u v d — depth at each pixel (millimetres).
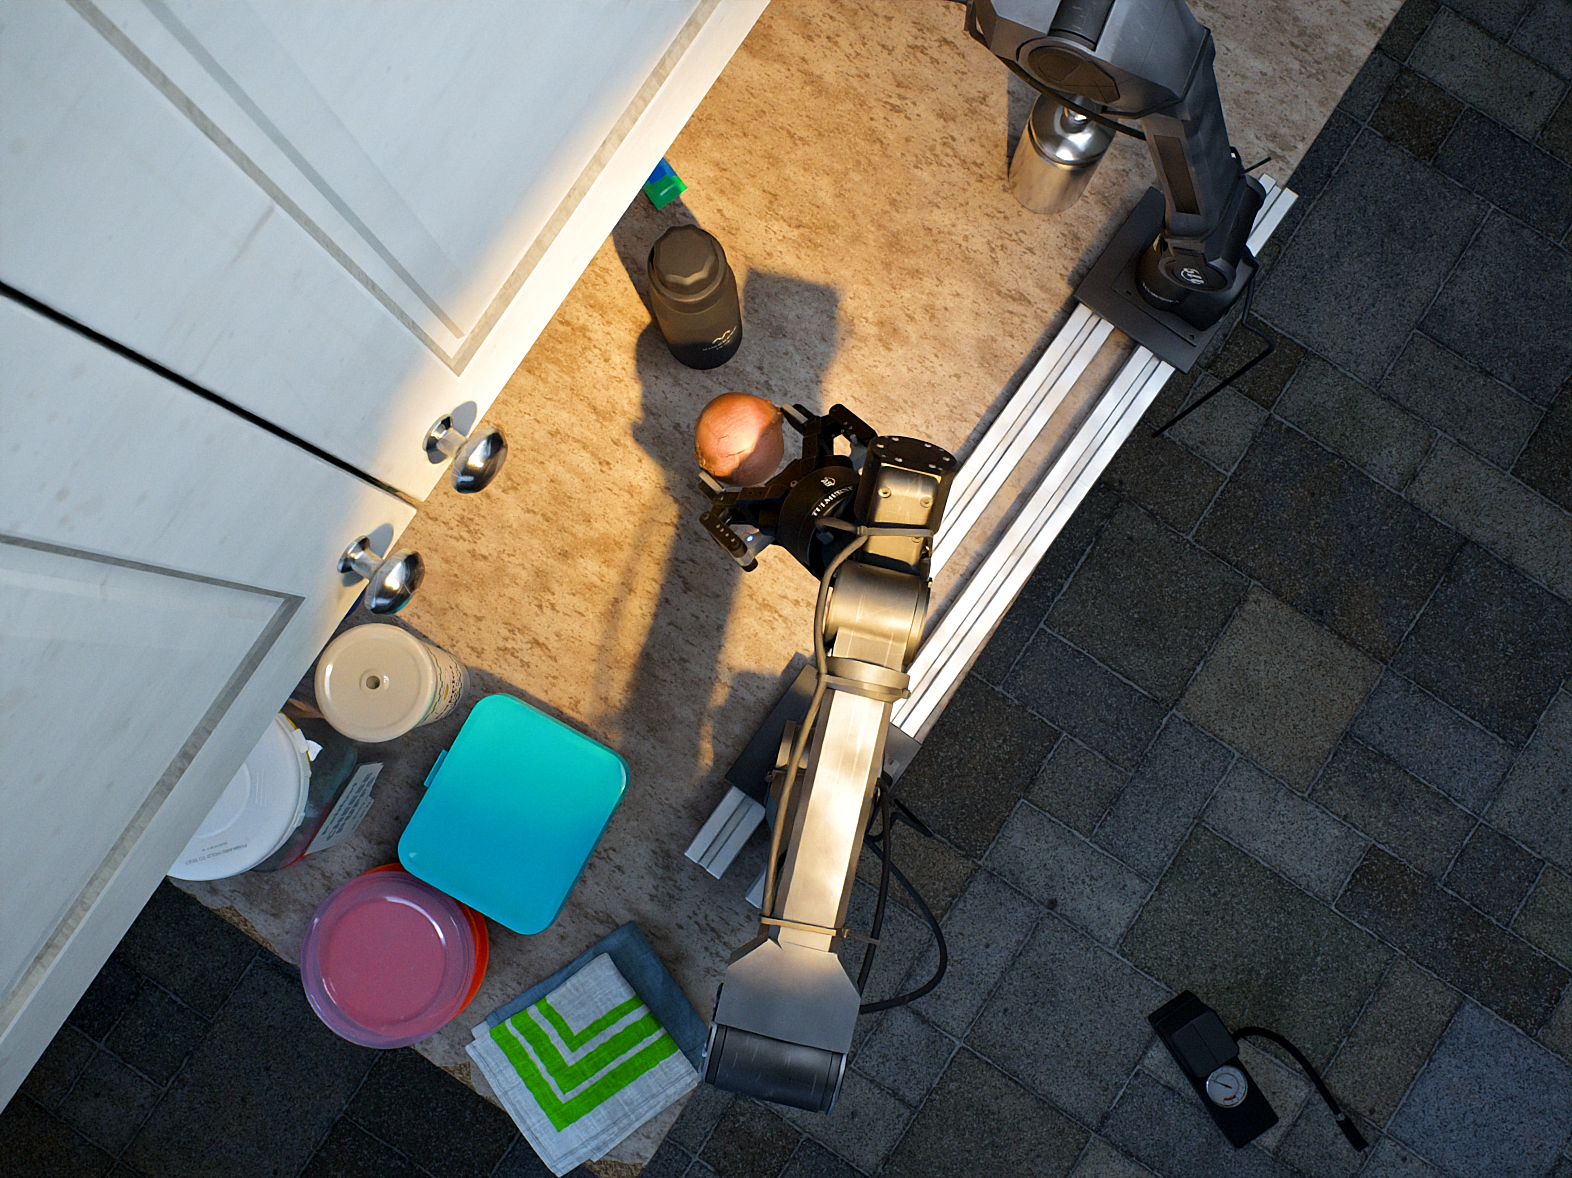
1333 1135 2057
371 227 440
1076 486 1179
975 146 1247
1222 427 2150
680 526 1218
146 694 489
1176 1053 1982
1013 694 2115
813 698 764
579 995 1168
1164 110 864
